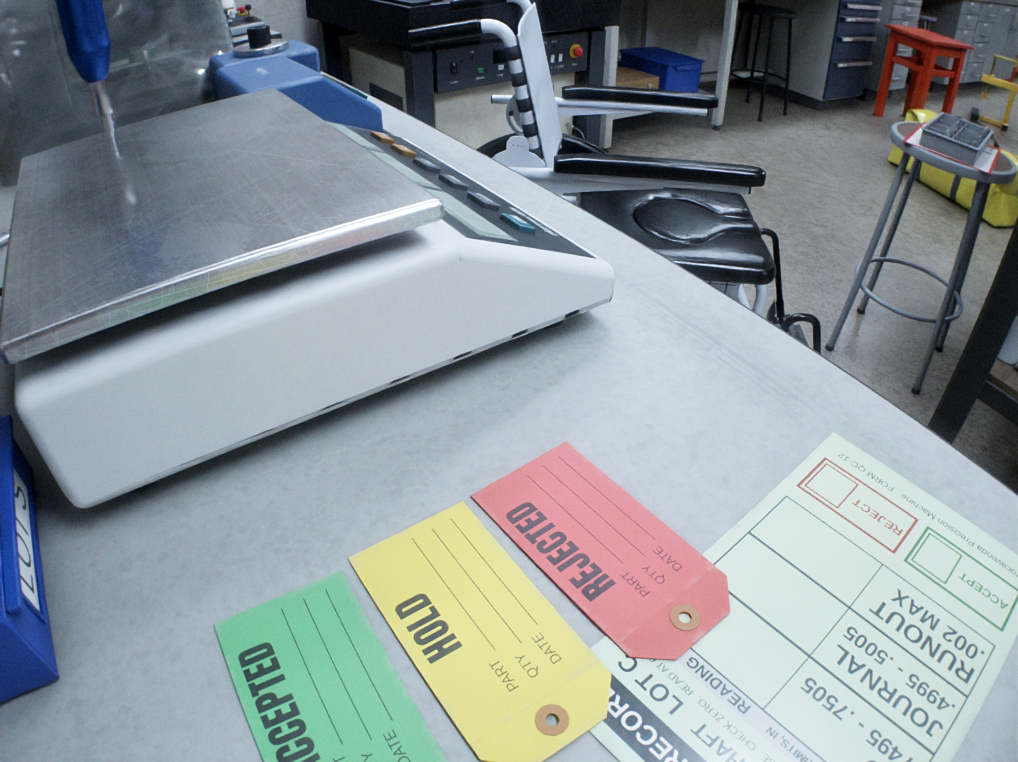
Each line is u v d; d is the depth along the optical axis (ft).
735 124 11.493
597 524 0.981
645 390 1.230
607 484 1.044
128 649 0.798
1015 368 4.034
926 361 5.336
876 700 0.735
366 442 1.124
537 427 1.154
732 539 0.956
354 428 1.151
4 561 0.720
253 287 0.972
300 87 1.938
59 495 1.009
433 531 0.973
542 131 4.116
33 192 1.146
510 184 1.982
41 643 0.735
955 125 4.577
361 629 0.843
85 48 1.108
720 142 10.631
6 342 0.740
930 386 5.615
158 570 0.905
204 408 0.953
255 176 1.122
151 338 0.872
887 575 0.887
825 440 1.116
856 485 1.031
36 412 0.793
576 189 3.824
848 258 7.517
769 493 1.024
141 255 0.902
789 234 7.960
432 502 1.022
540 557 0.936
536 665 0.802
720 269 4.193
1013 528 0.937
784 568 0.910
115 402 0.860
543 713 0.750
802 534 0.957
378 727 0.736
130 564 0.910
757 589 0.885
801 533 0.959
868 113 12.925
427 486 1.048
